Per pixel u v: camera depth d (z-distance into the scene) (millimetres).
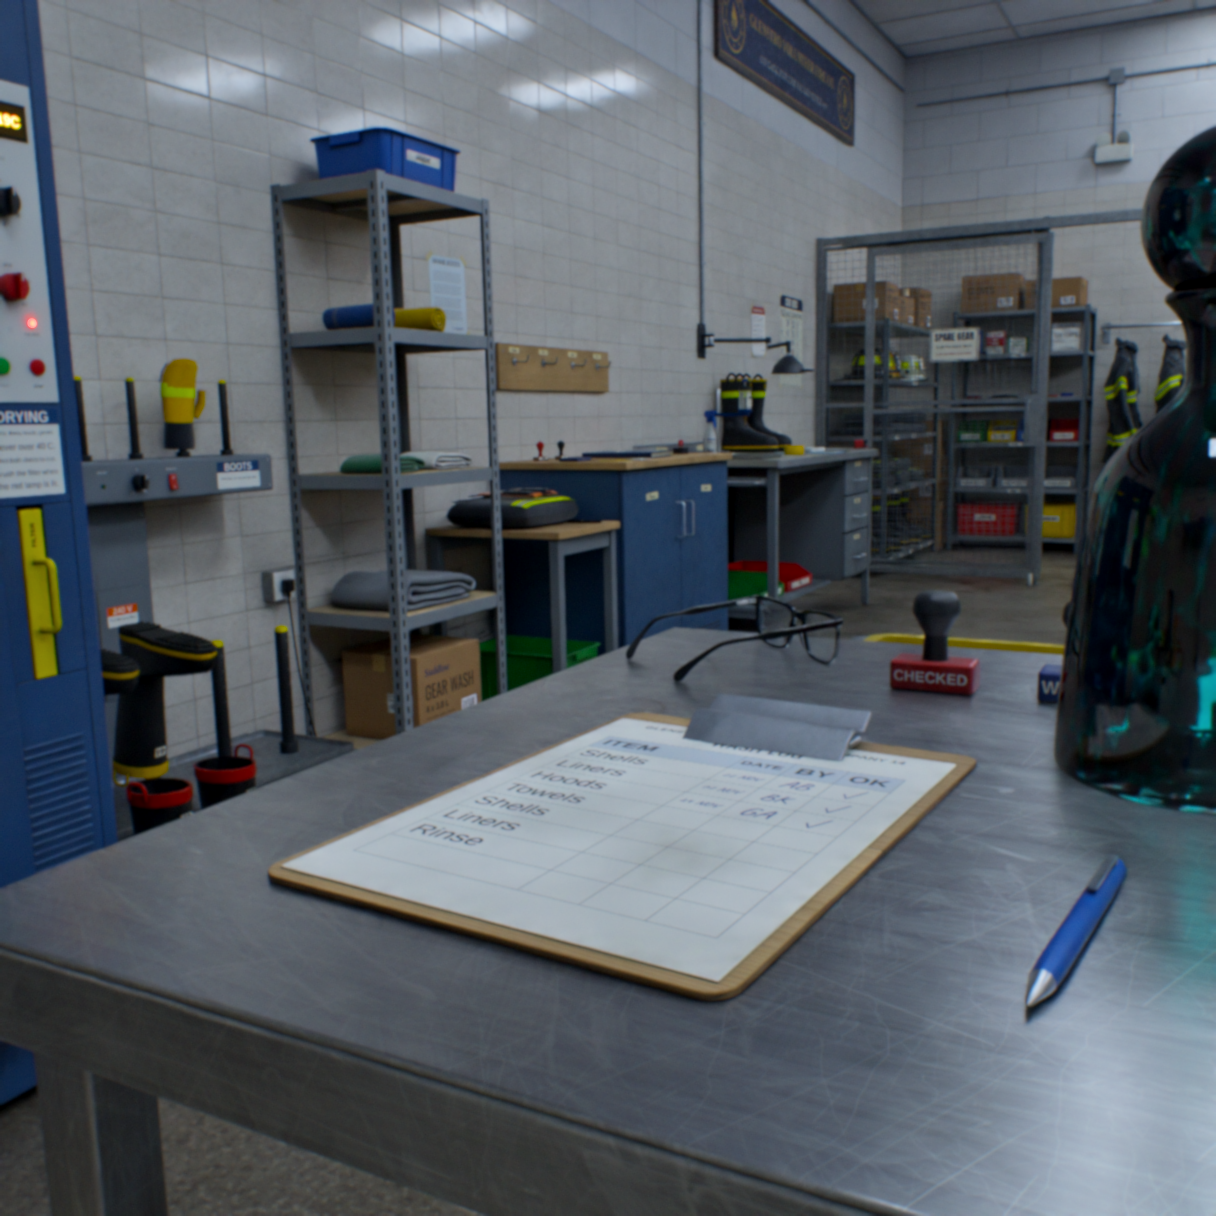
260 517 3494
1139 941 430
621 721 740
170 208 3138
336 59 3664
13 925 464
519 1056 361
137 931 456
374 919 463
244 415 3414
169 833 566
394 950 435
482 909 459
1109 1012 380
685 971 404
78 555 1932
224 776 2522
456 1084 351
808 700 804
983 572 7526
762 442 6309
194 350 3238
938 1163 305
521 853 517
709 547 5034
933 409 7521
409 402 4084
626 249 5430
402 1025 381
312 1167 1742
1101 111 8816
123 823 2671
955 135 9329
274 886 498
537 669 4131
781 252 7210
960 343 7377
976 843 531
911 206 9572
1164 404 8306
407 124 3988
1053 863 506
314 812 592
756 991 398
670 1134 320
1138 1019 375
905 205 9592
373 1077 367
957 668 806
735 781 613
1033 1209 287
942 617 806
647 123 5540
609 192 5258
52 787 1915
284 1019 386
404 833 546
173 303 3165
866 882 489
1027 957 419
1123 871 477
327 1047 377
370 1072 367
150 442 3125
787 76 7057
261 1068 391
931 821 561
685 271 6007
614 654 976
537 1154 340
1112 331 9010
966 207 9372
